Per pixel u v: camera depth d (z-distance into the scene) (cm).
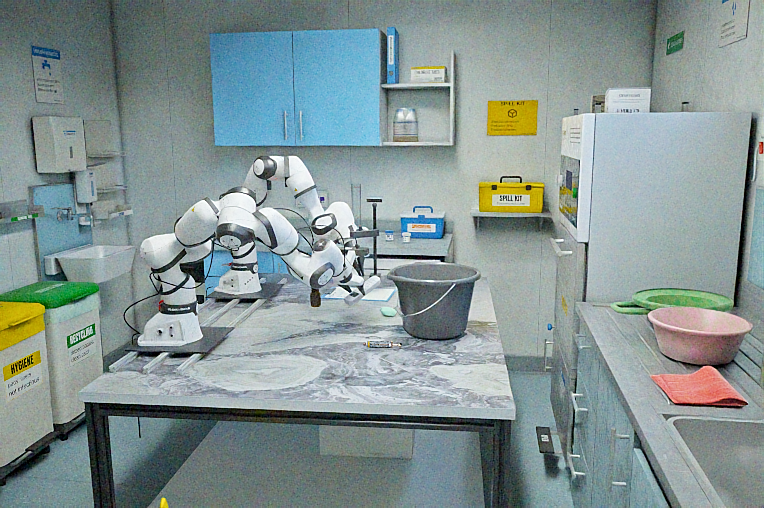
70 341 327.5
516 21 386.9
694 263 240.8
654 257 242.7
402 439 261.2
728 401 154.0
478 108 399.4
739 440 145.2
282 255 221.7
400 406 185.3
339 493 237.6
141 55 426.7
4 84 332.6
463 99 399.9
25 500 276.5
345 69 375.1
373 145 382.5
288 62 379.5
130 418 355.9
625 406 156.2
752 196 232.9
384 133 396.8
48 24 364.6
